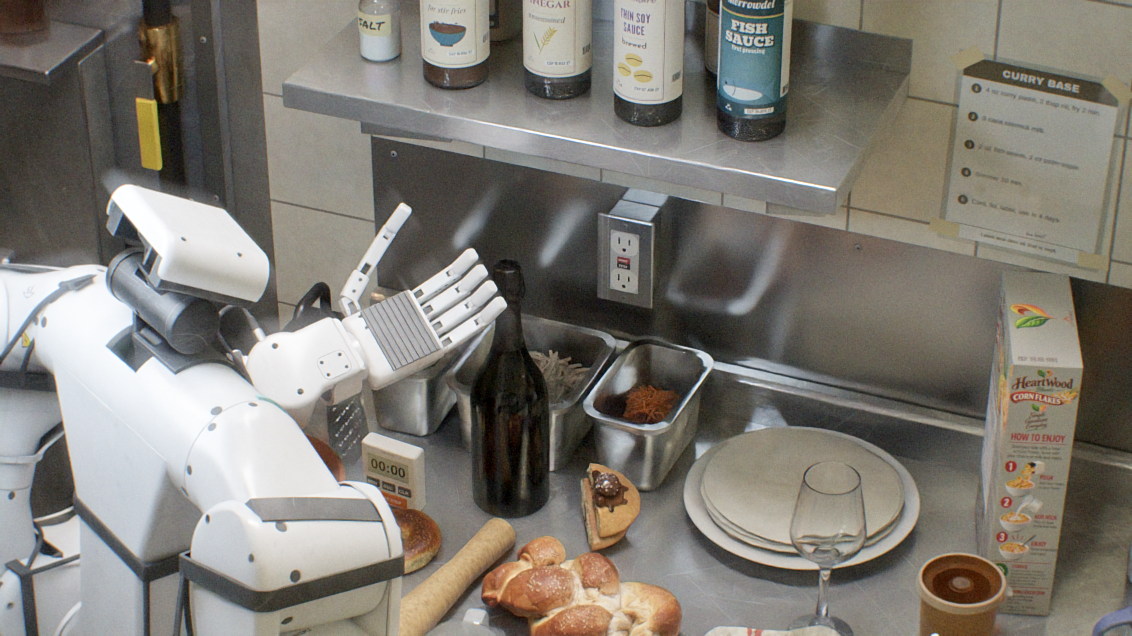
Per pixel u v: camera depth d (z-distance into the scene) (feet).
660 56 7.930
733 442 9.067
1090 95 8.207
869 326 9.035
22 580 7.054
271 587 5.806
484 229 9.512
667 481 9.043
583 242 9.356
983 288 8.759
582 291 9.476
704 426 9.350
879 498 8.753
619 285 9.182
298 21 9.365
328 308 8.898
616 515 8.608
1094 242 8.483
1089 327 8.665
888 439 9.158
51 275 6.722
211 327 6.280
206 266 6.147
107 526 6.568
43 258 10.167
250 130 9.729
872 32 8.412
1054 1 8.094
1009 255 8.654
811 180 7.770
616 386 9.101
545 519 8.842
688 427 9.154
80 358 6.488
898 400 9.150
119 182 10.058
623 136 8.026
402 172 9.529
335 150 9.611
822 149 7.950
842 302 9.029
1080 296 8.617
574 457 9.174
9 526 7.072
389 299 8.125
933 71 8.407
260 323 10.230
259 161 9.791
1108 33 8.074
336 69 8.457
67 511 7.546
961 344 8.915
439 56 8.240
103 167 9.898
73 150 9.795
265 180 9.828
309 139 9.634
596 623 8.022
